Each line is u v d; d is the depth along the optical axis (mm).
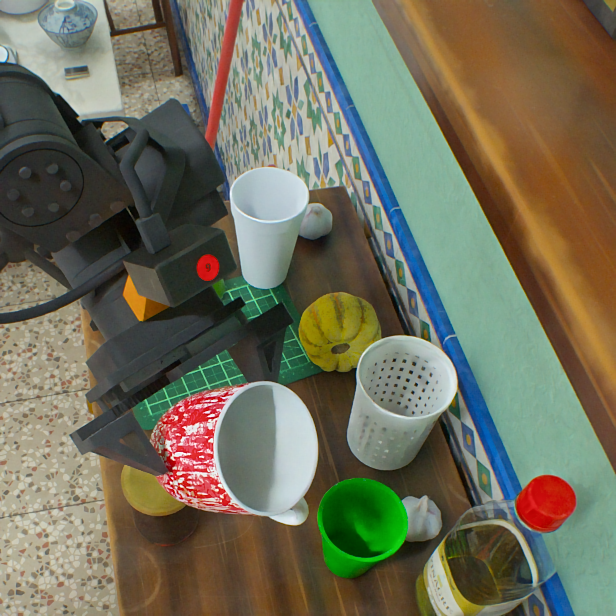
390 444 828
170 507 681
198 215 446
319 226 955
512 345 677
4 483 1803
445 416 866
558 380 610
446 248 782
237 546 772
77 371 1966
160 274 347
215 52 2024
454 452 857
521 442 692
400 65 813
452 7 295
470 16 292
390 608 740
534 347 639
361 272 958
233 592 748
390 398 834
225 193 2241
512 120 260
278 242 853
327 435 838
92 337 906
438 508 794
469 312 754
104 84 1402
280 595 746
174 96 2532
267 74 1458
